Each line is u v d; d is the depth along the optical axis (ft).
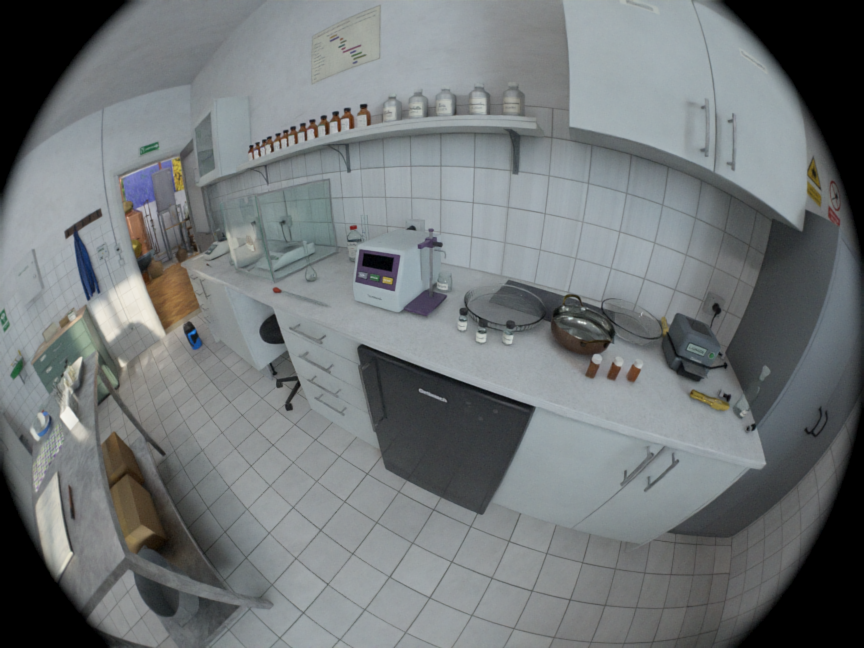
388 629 2.138
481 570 2.894
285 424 5.099
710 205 1.733
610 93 1.289
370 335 2.618
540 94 2.209
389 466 4.075
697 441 1.332
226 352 7.049
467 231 3.700
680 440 1.391
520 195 3.065
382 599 2.536
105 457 2.124
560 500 2.641
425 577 2.847
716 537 1.946
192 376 6.090
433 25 2.092
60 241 2.529
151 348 7.123
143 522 1.691
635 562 2.396
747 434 1.165
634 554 2.523
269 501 3.662
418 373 2.469
